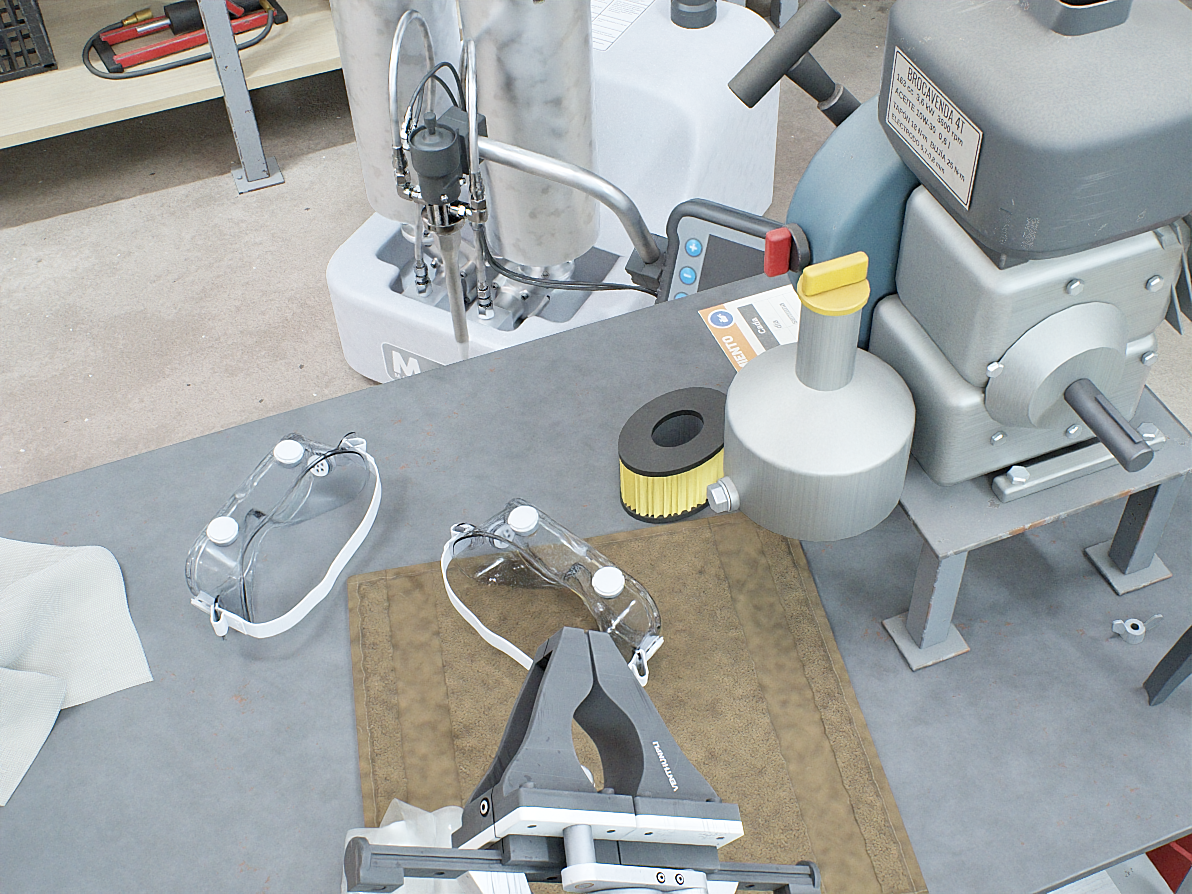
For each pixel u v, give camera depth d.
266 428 1.181
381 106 1.765
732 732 0.965
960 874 0.895
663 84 1.961
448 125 1.572
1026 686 0.986
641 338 1.239
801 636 1.016
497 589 1.055
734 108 2.019
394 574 1.068
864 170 0.879
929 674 0.996
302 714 0.992
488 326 1.898
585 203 1.790
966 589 1.044
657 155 1.980
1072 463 0.941
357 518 1.112
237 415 2.063
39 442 2.041
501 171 1.734
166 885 0.909
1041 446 0.929
